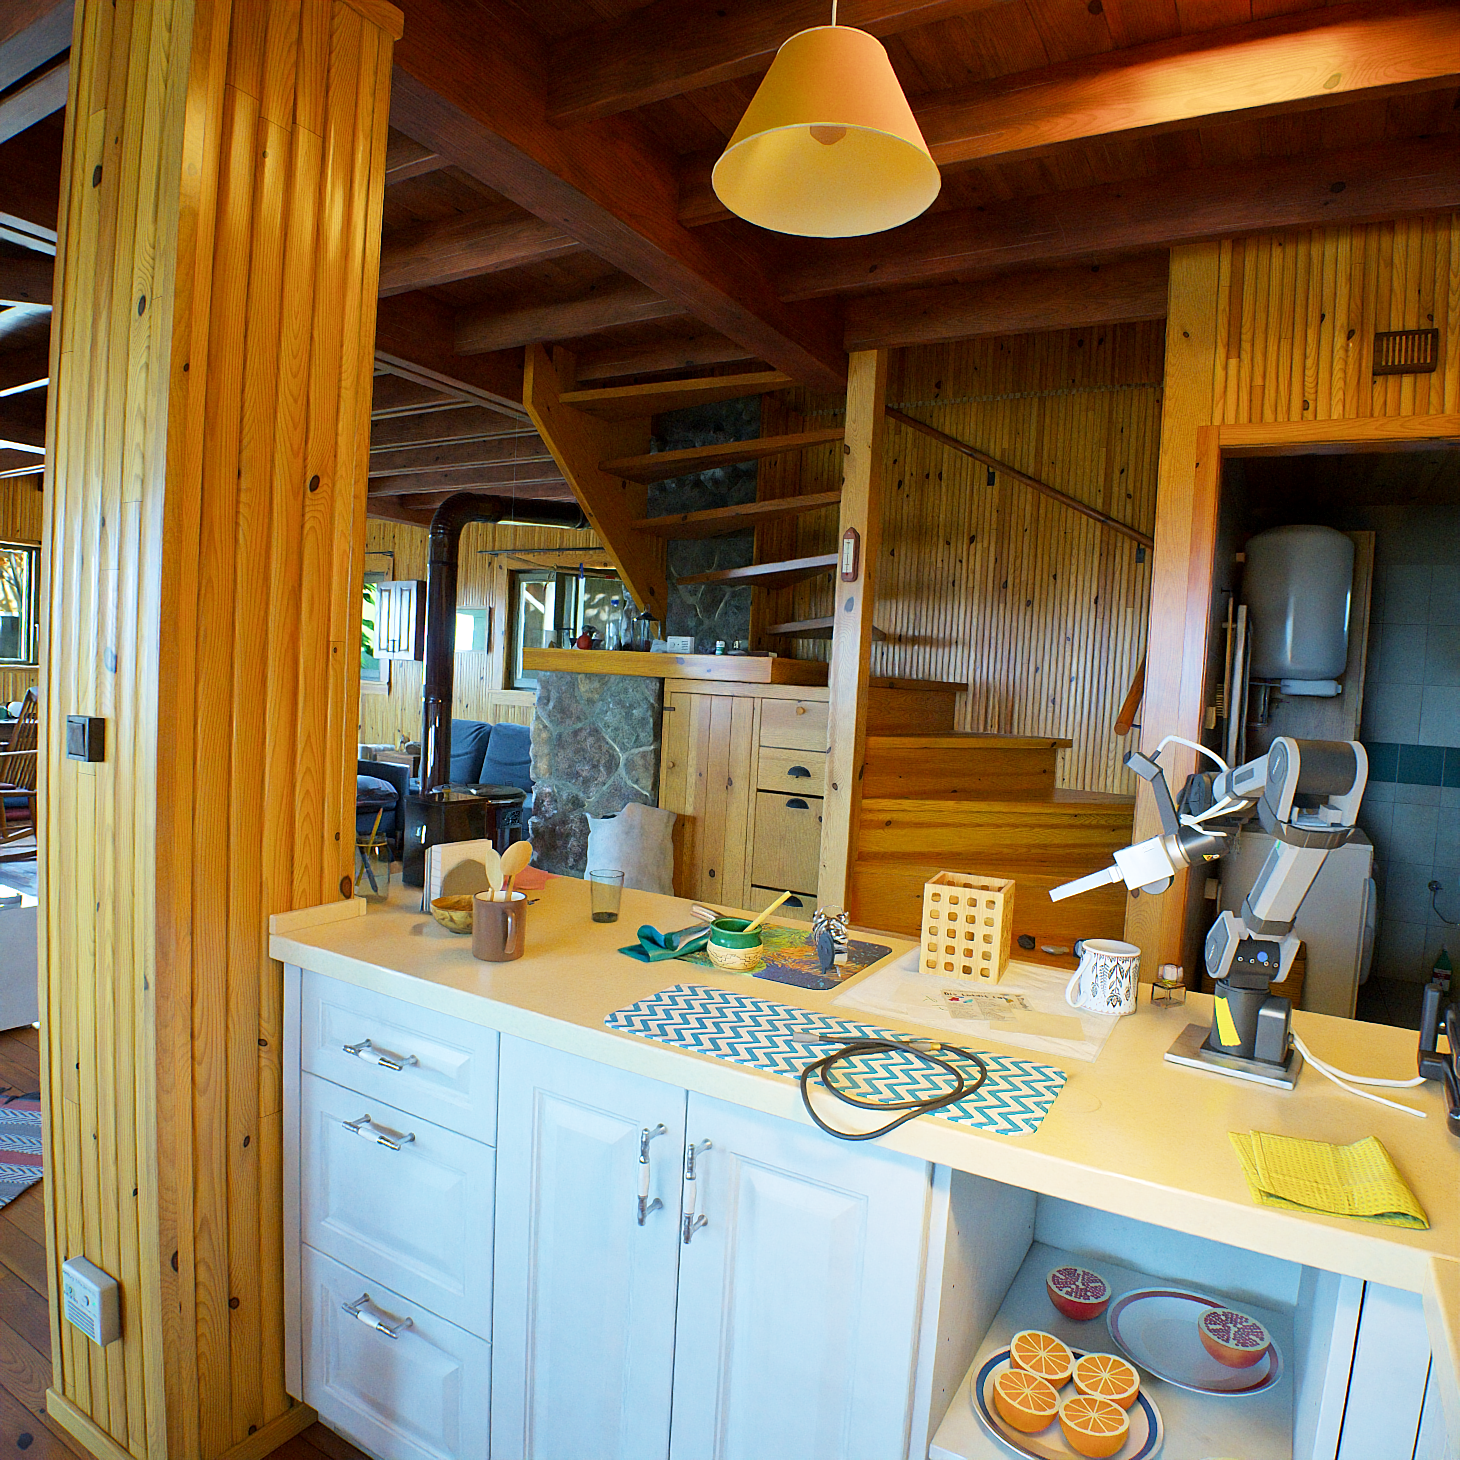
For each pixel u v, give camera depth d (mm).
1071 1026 1288
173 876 1374
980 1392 1099
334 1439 1600
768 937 1664
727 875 4126
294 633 1525
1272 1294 1294
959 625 4698
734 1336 1134
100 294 1413
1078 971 1355
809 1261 1075
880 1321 1032
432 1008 1334
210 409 1372
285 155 1433
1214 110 1889
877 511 3567
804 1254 1078
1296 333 2476
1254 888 1123
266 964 1523
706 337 3908
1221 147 2312
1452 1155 939
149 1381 1425
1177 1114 1025
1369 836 4846
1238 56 1862
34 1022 3237
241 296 1396
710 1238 1139
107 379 1409
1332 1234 799
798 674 4144
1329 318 2436
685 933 1558
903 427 4814
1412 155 2177
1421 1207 818
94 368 1422
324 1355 1520
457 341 3720
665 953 1499
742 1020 1248
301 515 1520
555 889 1948
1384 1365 795
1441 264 2305
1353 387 2414
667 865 4064
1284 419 2497
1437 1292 710
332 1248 1494
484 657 7876
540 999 1294
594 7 1950
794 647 5144
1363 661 4062
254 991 1507
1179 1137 970
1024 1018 1312
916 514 4792
